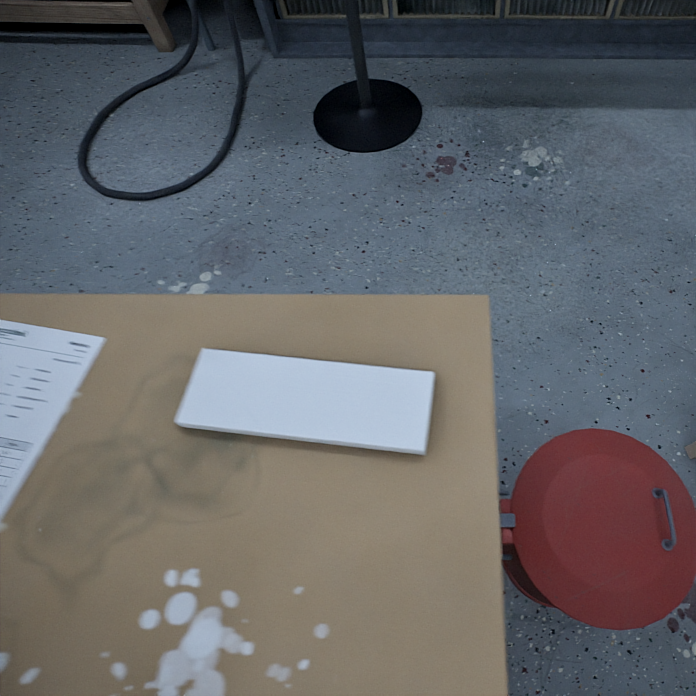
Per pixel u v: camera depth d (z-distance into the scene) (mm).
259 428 576
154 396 614
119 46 2384
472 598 507
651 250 1784
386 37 2346
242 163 1997
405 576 517
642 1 2224
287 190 1924
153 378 626
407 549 530
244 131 2090
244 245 1794
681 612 1232
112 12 2223
